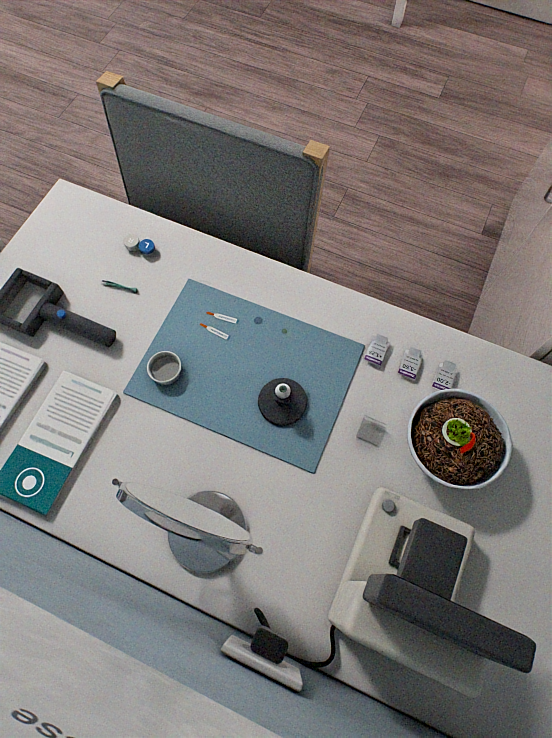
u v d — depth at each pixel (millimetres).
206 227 1063
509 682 688
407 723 621
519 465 801
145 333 885
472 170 2003
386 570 699
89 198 997
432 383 853
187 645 460
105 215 982
